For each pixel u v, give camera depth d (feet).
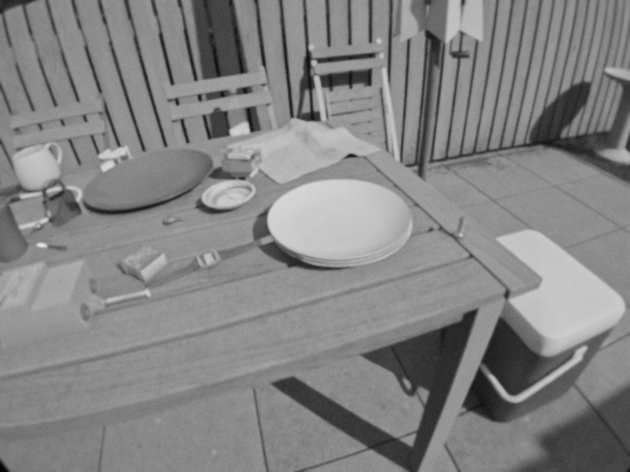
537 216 5.861
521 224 5.695
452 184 6.987
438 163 7.846
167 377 1.118
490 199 6.419
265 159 2.569
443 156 7.647
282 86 5.875
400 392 3.451
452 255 1.547
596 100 8.055
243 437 3.156
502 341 2.776
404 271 1.482
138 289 1.487
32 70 4.605
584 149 7.752
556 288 2.670
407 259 1.545
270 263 1.582
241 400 3.480
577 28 6.758
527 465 2.714
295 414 3.331
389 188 2.101
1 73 4.456
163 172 2.500
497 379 2.925
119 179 2.445
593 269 4.661
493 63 6.720
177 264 1.618
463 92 6.902
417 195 2.008
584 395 3.169
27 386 1.079
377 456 2.943
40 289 1.263
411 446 2.990
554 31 6.664
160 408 1.279
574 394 3.197
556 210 5.975
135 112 5.419
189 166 2.538
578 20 6.653
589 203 6.095
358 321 1.274
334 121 3.245
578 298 2.557
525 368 2.552
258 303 1.380
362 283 1.438
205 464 2.947
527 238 3.235
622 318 3.888
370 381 3.580
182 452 3.040
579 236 5.311
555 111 7.852
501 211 6.060
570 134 8.413
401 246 1.624
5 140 4.976
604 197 6.236
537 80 7.228
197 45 5.157
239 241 1.740
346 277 1.473
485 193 6.613
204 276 1.536
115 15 4.594
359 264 1.537
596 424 2.893
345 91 5.802
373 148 2.621
